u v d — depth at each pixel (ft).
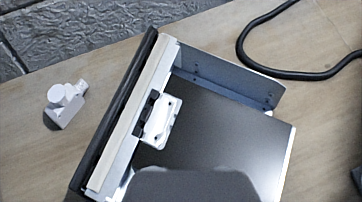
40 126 0.973
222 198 0.196
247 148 0.786
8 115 0.992
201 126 0.813
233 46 1.080
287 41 1.083
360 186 0.854
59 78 1.044
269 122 0.813
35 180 0.903
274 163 0.768
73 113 0.975
